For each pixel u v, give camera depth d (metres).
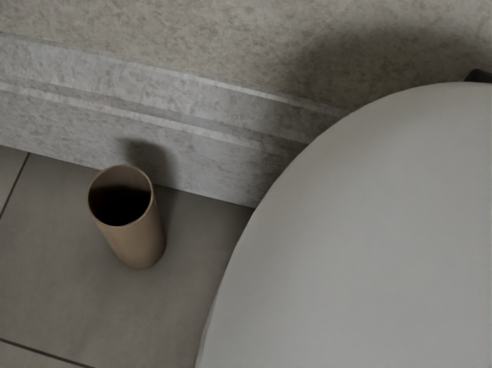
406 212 0.091
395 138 0.104
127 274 0.354
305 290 0.086
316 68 0.251
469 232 0.088
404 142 0.103
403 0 0.197
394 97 0.126
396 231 0.089
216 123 0.292
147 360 0.330
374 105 0.124
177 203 0.387
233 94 0.275
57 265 0.345
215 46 0.248
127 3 0.226
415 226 0.089
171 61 0.266
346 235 0.090
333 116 0.279
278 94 0.275
